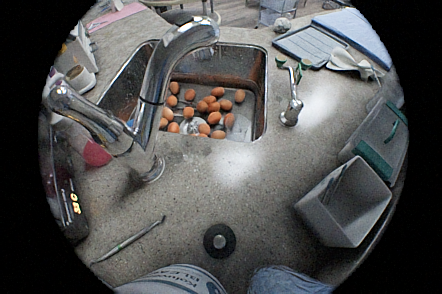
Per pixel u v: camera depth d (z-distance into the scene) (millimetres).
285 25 567
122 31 639
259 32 598
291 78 388
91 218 274
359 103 414
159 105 232
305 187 304
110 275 226
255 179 313
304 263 239
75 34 365
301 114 393
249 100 696
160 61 199
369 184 234
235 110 669
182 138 361
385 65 496
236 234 266
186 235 265
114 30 652
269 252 250
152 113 232
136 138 243
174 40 194
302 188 303
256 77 645
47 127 277
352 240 190
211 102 649
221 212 284
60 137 308
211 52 251
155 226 271
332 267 201
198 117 647
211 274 227
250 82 684
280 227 270
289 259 244
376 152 255
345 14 707
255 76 646
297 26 635
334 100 417
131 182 311
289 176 315
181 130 616
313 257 243
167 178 315
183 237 263
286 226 270
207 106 632
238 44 562
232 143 354
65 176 271
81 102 149
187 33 197
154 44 601
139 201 293
